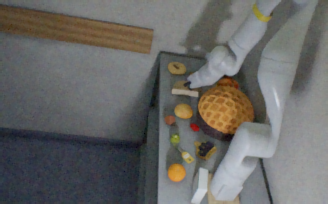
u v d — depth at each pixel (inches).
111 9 53.87
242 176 35.21
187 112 48.30
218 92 46.27
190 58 60.27
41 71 64.09
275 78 29.61
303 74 39.10
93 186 74.12
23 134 79.03
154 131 65.96
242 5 53.75
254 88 53.57
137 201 69.89
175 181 40.18
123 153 82.24
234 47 34.79
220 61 36.82
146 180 57.53
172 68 56.30
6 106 71.80
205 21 55.98
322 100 34.68
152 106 70.80
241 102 45.38
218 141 47.07
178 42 59.29
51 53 60.70
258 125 32.10
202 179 37.36
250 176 43.79
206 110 45.41
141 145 80.46
